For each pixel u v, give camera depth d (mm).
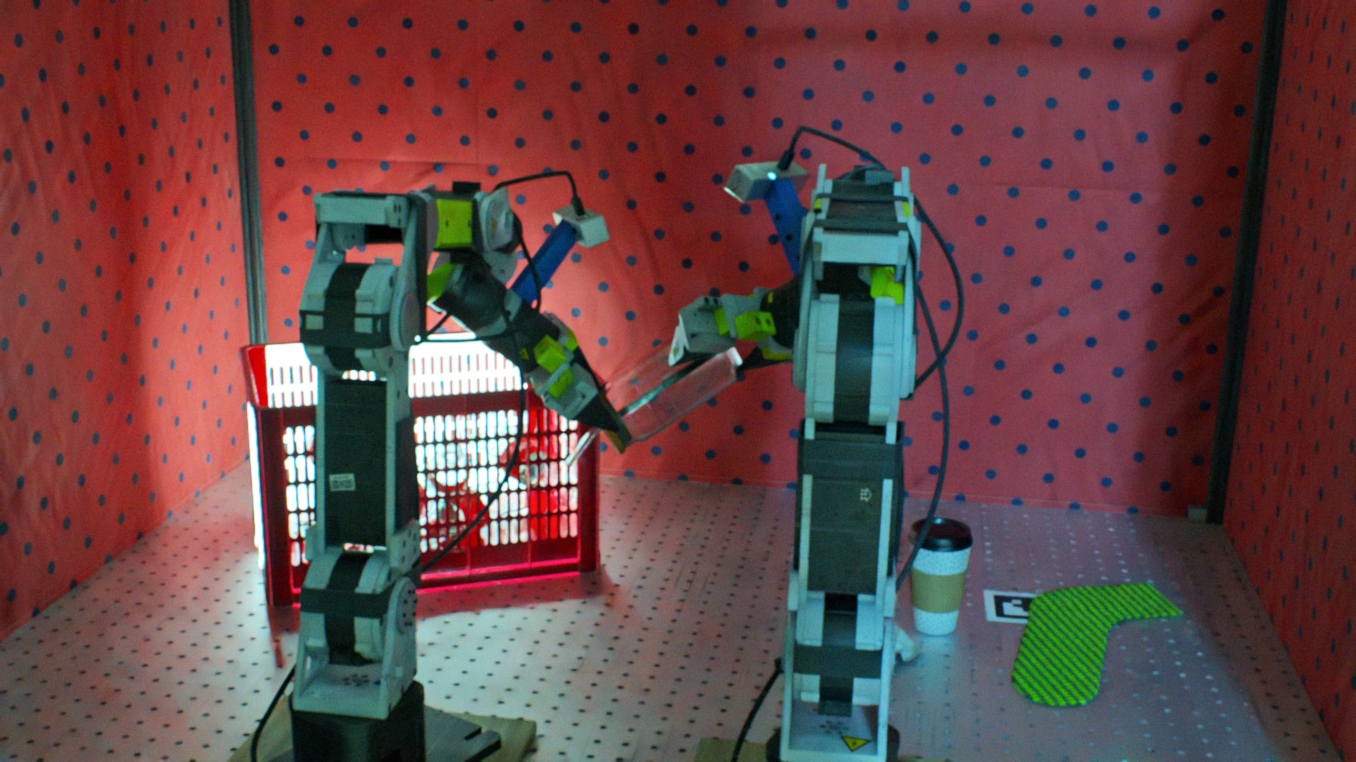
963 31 1708
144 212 1656
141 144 1640
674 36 1764
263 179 1899
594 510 1610
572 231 1407
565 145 1822
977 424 1833
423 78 1829
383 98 1844
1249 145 1686
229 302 1881
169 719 1297
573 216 1419
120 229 1608
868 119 1753
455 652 1435
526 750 1255
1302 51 1546
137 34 1615
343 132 1865
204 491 1845
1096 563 1675
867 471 1048
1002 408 1822
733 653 1444
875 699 1082
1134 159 1715
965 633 1495
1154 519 1811
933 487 1864
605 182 1827
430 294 1346
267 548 1507
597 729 1297
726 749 1246
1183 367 1772
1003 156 1739
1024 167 1739
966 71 1720
